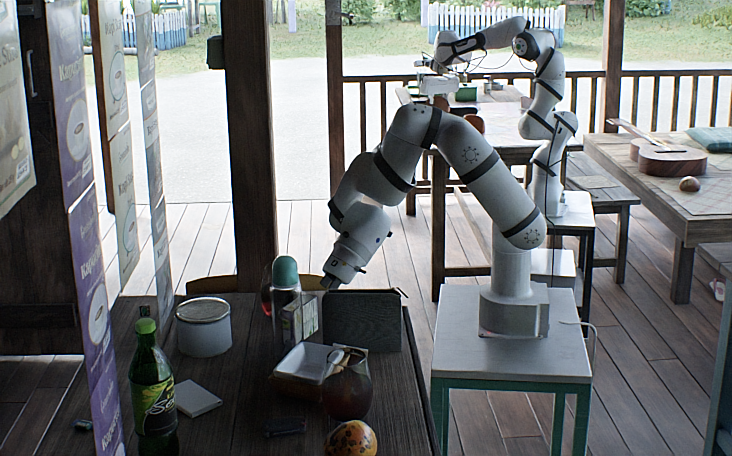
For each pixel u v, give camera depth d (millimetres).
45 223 3336
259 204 1831
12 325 3431
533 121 3332
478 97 4752
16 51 416
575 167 4461
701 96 8434
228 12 1719
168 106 8482
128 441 1307
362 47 12175
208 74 10272
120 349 1600
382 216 1673
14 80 410
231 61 1746
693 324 3653
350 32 13915
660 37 12816
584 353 1657
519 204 1571
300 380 1402
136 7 697
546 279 3427
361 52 11708
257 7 1718
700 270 4222
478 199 1575
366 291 1547
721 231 3719
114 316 1740
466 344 1711
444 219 3859
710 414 2636
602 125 5291
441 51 3565
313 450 1278
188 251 4662
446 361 1646
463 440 2886
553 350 1674
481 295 1756
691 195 4019
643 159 4380
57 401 3173
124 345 1616
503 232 1596
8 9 407
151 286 4213
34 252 3368
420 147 1635
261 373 1507
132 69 10829
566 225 3271
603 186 4116
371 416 1366
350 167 1680
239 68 1751
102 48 587
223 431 1332
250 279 1877
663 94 8553
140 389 1183
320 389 1385
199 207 5393
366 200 5110
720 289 3961
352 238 1657
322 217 5155
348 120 7669
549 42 3335
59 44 484
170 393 1205
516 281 1718
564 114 3378
